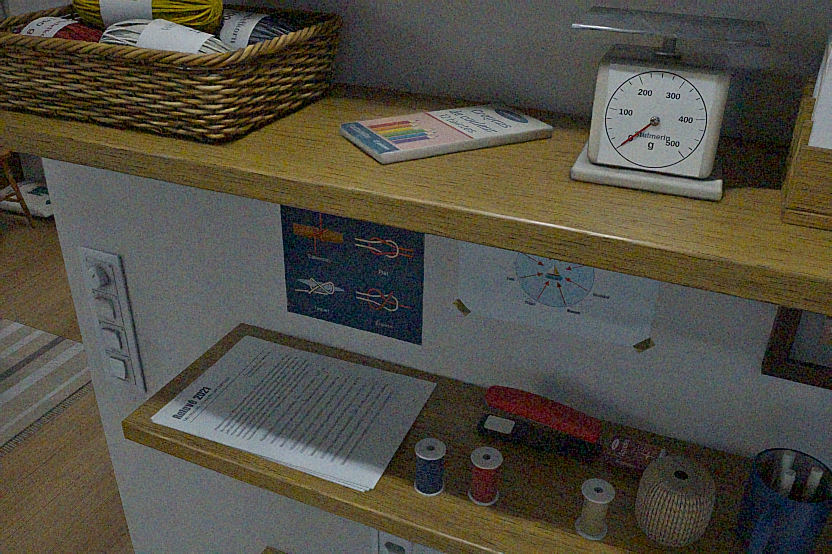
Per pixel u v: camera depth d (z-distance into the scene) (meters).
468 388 0.996
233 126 0.680
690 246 0.514
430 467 0.804
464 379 1.008
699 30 0.549
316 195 0.612
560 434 0.879
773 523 0.689
